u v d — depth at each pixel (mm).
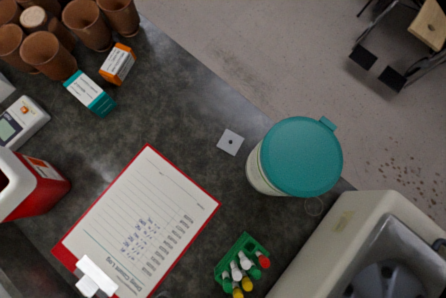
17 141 468
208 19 1647
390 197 339
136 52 547
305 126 326
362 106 1526
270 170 312
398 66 1606
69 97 516
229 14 1662
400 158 1452
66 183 452
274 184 314
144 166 482
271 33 1635
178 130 506
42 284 383
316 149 319
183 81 533
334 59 1602
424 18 1094
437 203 1393
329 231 401
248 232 462
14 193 327
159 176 478
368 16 1696
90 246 443
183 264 445
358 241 325
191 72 539
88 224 453
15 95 514
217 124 511
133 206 463
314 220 470
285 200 478
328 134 325
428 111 1533
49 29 470
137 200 466
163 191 471
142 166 482
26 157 401
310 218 471
